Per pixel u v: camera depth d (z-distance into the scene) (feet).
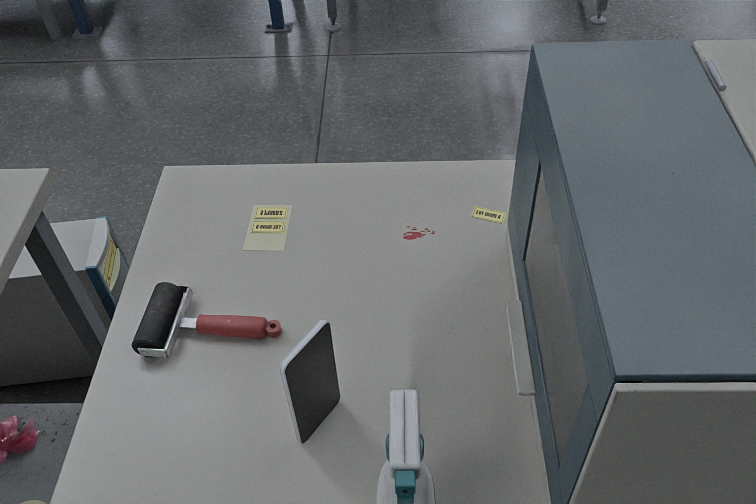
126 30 10.620
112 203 7.996
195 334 3.176
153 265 3.473
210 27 10.591
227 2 11.099
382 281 3.349
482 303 3.237
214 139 8.729
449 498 2.618
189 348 3.125
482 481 2.658
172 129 8.900
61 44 10.411
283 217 3.664
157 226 3.659
